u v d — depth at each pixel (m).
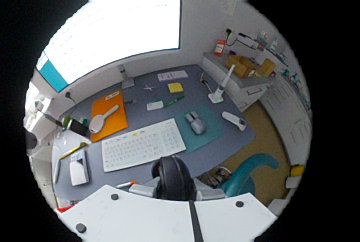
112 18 0.098
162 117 0.409
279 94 0.820
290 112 0.664
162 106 0.437
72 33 0.072
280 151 0.883
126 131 0.381
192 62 0.618
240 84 0.388
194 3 0.208
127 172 0.302
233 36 0.415
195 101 0.449
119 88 0.520
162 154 0.324
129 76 0.550
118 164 0.302
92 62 0.178
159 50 0.222
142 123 0.398
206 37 0.433
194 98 0.458
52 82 0.135
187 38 0.425
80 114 0.441
